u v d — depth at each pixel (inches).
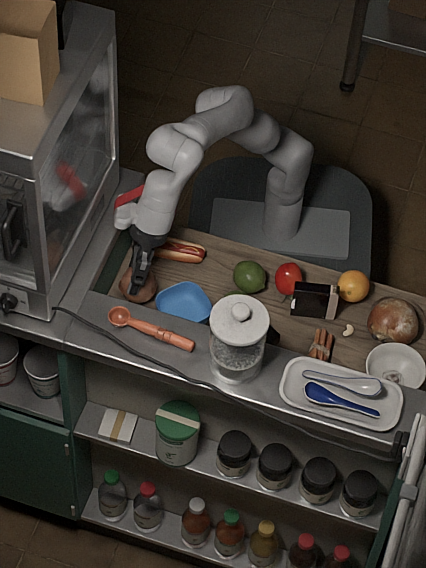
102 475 117.61
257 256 105.94
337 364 100.12
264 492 103.20
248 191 132.47
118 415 106.07
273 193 123.08
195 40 161.79
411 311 100.69
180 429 100.55
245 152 151.22
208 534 116.17
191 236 106.88
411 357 99.07
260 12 165.23
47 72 81.48
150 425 106.35
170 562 121.00
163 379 93.09
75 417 105.24
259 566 114.95
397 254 143.31
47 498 115.96
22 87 81.12
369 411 90.99
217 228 128.99
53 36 80.80
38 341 94.72
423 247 144.03
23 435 107.59
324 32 163.55
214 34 162.55
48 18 78.86
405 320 100.03
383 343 100.99
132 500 119.57
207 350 93.87
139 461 113.00
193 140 93.44
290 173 119.33
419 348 101.29
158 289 103.61
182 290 102.56
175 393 101.80
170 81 157.46
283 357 93.78
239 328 88.15
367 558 112.58
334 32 163.62
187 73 158.37
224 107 100.60
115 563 120.73
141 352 93.55
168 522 118.42
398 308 100.39
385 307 100.70
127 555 121.24
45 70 80.90
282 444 101.79
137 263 97.44
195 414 101.39
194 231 107.20
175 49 160.72
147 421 106.56
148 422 106.51
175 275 104.48
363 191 133.07
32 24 81.42
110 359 93.34
